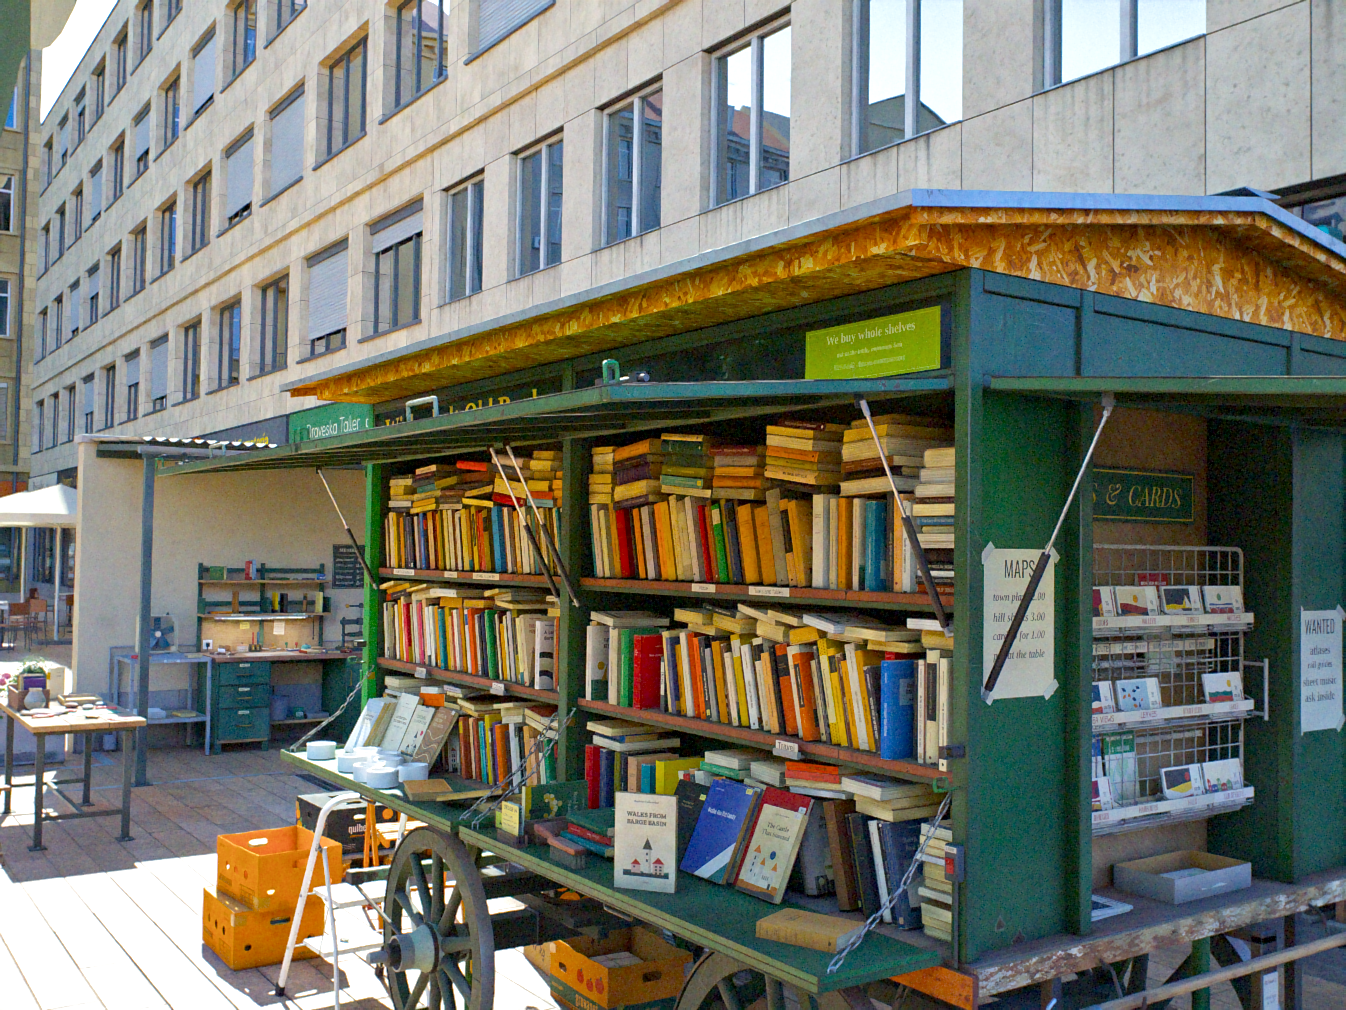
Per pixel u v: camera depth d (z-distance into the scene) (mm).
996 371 2538
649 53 13647
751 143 12328
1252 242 2997
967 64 9915
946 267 2498
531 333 3503
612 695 3554
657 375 3388
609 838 3192
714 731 3173
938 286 2554
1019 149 9468
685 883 2980
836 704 2853
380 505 5008
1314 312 3187
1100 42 9107
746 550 3121
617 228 14386
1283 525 3126
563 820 3489
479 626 4310
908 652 2687
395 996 4838
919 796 2742
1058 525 2370
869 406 3190
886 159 10622
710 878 2981
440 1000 4607
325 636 12673
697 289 2866
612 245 14137
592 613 3725
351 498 12853
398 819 7384
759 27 12283
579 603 3735
